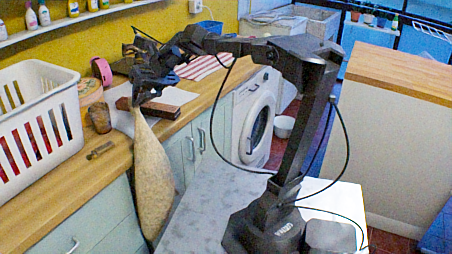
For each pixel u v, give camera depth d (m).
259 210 0.518
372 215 1.576
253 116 1.486
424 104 1.146
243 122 1.477
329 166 1.557
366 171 1.459
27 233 0.520
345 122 1.385
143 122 0.713
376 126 1.314
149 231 0.874
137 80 0.592
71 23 0.975
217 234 0.632
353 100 1.310
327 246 0.545
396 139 1.292
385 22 2.724
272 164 2.117
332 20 2.676
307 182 0.782
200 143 1.134
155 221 0.850
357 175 1.498
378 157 1.386
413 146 1.263
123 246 0.870
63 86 0.631
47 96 0.609
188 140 1.047
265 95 1.563
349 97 1.313
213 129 1.197
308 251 0.556
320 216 0.679
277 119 2.469
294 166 0.467
